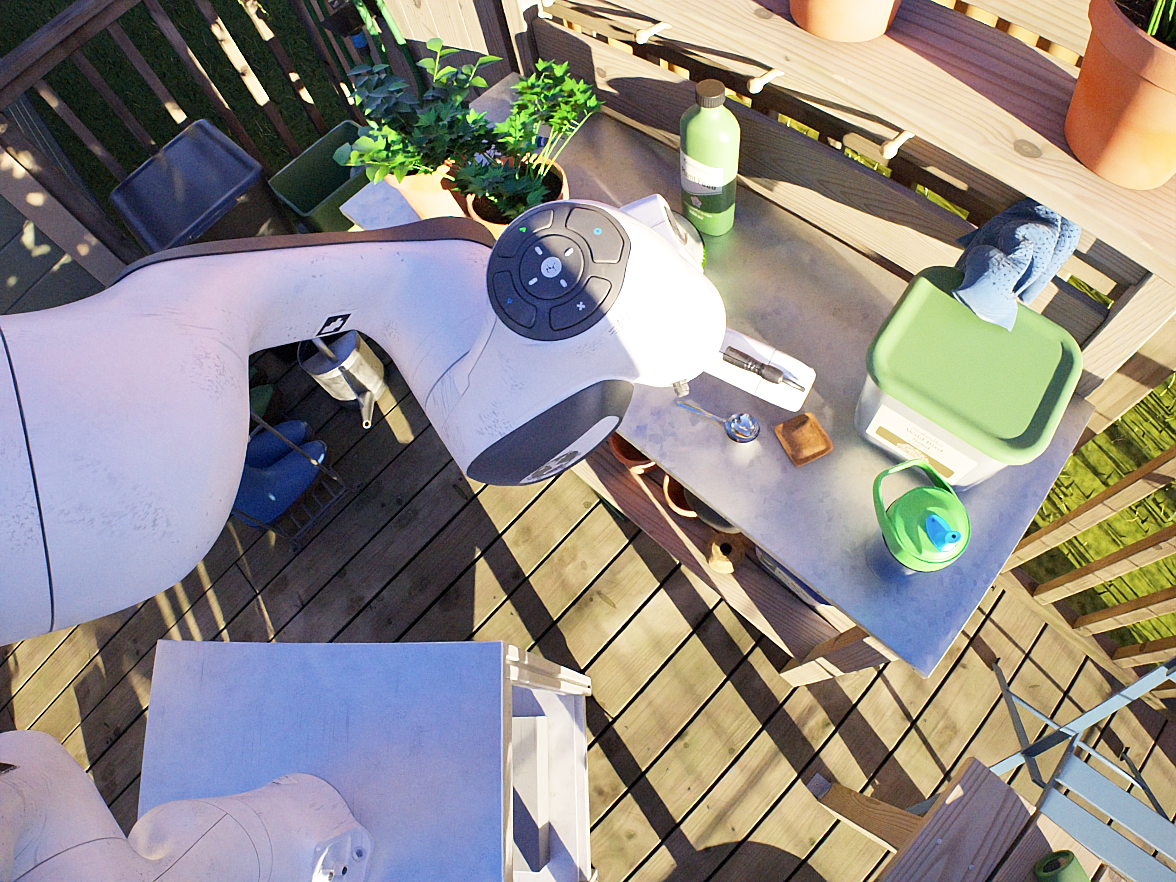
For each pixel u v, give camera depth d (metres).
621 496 1.314
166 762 0.701
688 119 0.719
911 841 0.618
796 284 0.809
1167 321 0.589
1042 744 0.867
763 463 0.716
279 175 1.927
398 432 1.778
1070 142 0.401
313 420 1.839
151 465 0.184
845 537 0.667
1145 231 0.367
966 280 0.567
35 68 1.276
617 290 0.290
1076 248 0.580
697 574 1.224
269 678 0.732
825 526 0.675
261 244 0.296
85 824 0.359
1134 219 0.373
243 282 0.268
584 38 0.922
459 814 0.640
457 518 1.645
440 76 0.797
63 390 0.168
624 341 0.313
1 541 0.149
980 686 1.285
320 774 0.676
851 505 0.680
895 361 0.586
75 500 0.165
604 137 0.974
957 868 0.593
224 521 0.226
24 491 0.153
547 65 0.725
